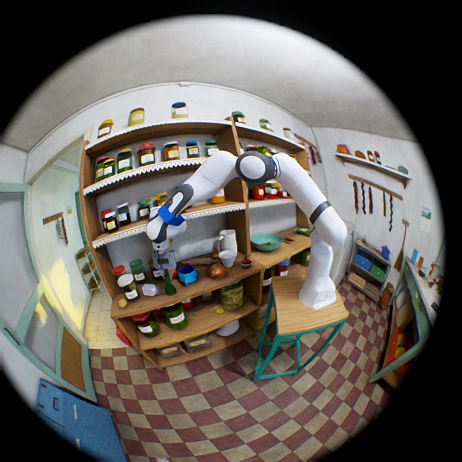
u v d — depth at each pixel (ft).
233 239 3.254
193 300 3.943
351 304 3.382
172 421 1.165
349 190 3.852
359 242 3.762
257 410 1.417
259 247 3.365
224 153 1.310
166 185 2.938
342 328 2.724
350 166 2.954
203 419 1.353
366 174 2.021
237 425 0.982
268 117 3.036
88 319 4.785
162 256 2.313
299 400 1.141
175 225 1.853
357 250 4.125
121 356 3.354
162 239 1.767
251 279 3.442
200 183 1.480
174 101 1.994
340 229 0.970
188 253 3.667
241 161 1.119
